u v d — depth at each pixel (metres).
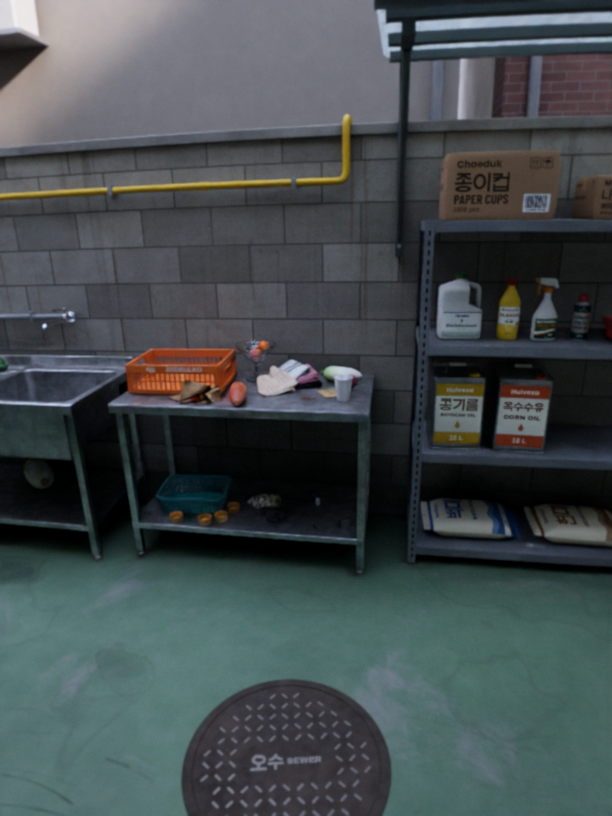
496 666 2.129
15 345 3.298
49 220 2.985
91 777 1.722
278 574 2.737
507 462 2.516
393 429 3.070
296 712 1.952
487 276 2.702
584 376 2.789
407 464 3.130
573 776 1.679
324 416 2.418
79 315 3.155
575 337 2.417
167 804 1.637
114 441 3.415
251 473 3.326
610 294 2.630
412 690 2.034
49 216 2.977
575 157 2.452
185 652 2.246
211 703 2.000
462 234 2.654
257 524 2.803
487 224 2.179
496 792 1.644
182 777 1.720
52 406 2.569
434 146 2.539
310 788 1.678
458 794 1.644
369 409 2.423
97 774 1.732
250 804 1.632
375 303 2.844
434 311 2.806
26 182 2.931
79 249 3.015
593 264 2.597
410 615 2.427
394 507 3.241
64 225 2.981
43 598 2.586
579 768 1.704
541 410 2.465
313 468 3.242
